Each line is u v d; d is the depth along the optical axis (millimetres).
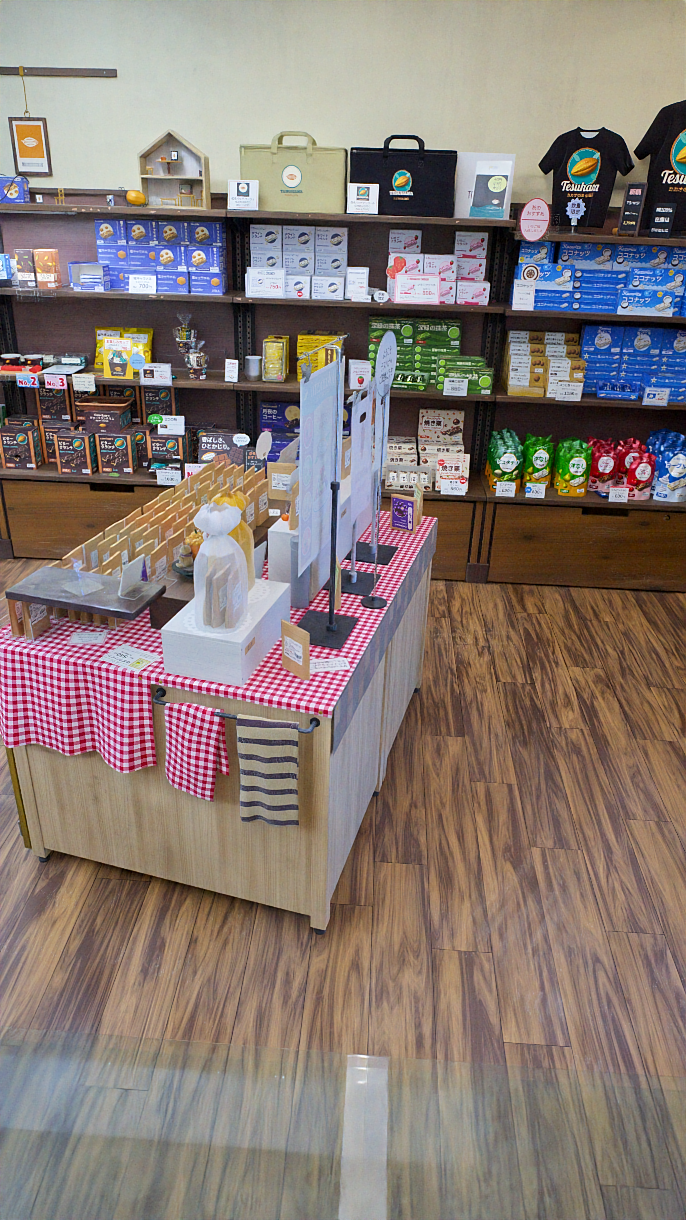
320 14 3337
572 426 4023
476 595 3878
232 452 3906
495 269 3711
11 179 3517
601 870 2280
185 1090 1678
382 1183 1528
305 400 1658
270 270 3559
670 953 2029
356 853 2312
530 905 2157
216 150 3586
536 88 3409
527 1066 1748
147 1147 1573
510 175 3383
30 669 1908
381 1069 1733
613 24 3292
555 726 2912
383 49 3379
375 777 2457
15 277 3749
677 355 3704
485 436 4061
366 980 1932
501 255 3682
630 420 3992
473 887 2209
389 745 2626
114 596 1815
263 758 1765
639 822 2465
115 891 2156
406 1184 1527
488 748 2781
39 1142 1574
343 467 2514
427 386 3795
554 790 2590
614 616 3722
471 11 3302
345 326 3873
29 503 3957
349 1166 1553
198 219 3699
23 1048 1748
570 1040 1806
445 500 3841
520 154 3523
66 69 3464
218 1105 1652
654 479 3871
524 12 3293
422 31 3343
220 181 3641
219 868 2047
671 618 3721
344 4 3317
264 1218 1468
